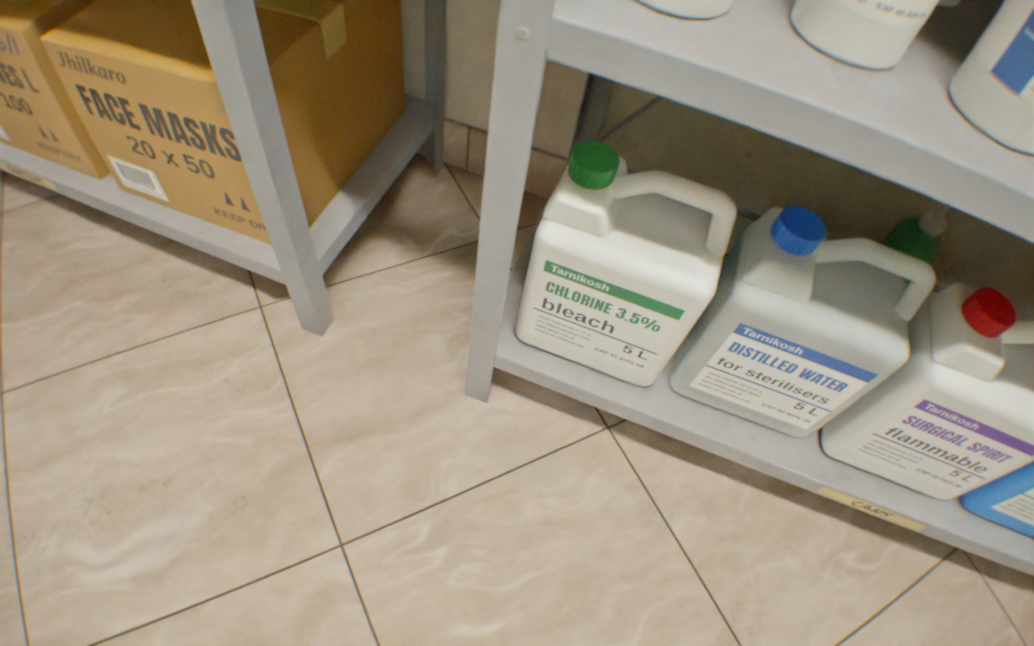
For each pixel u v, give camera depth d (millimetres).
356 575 704
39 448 739
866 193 842
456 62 937
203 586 676
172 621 650
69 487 717
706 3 366
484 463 799
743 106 360
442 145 1061
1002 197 332
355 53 745
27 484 710
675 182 528
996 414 521
